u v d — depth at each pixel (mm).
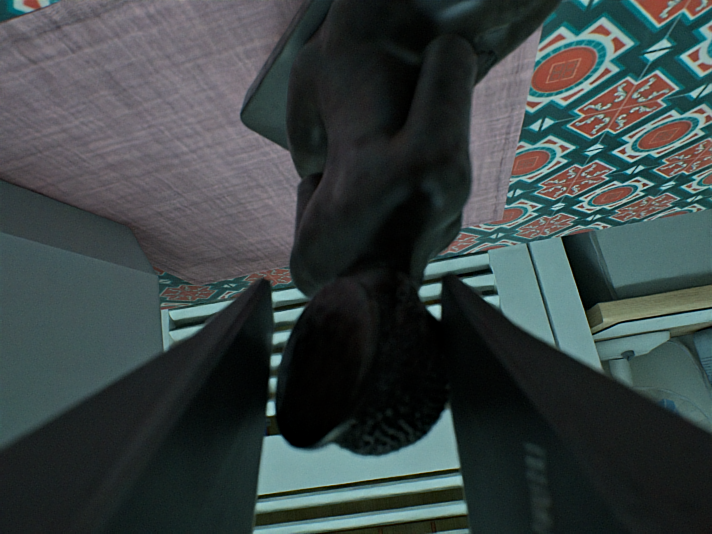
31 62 214
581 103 308
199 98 252
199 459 57
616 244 818
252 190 353
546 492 50
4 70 216
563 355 62
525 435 55
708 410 1234
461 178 92
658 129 355
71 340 290
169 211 366
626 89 301
